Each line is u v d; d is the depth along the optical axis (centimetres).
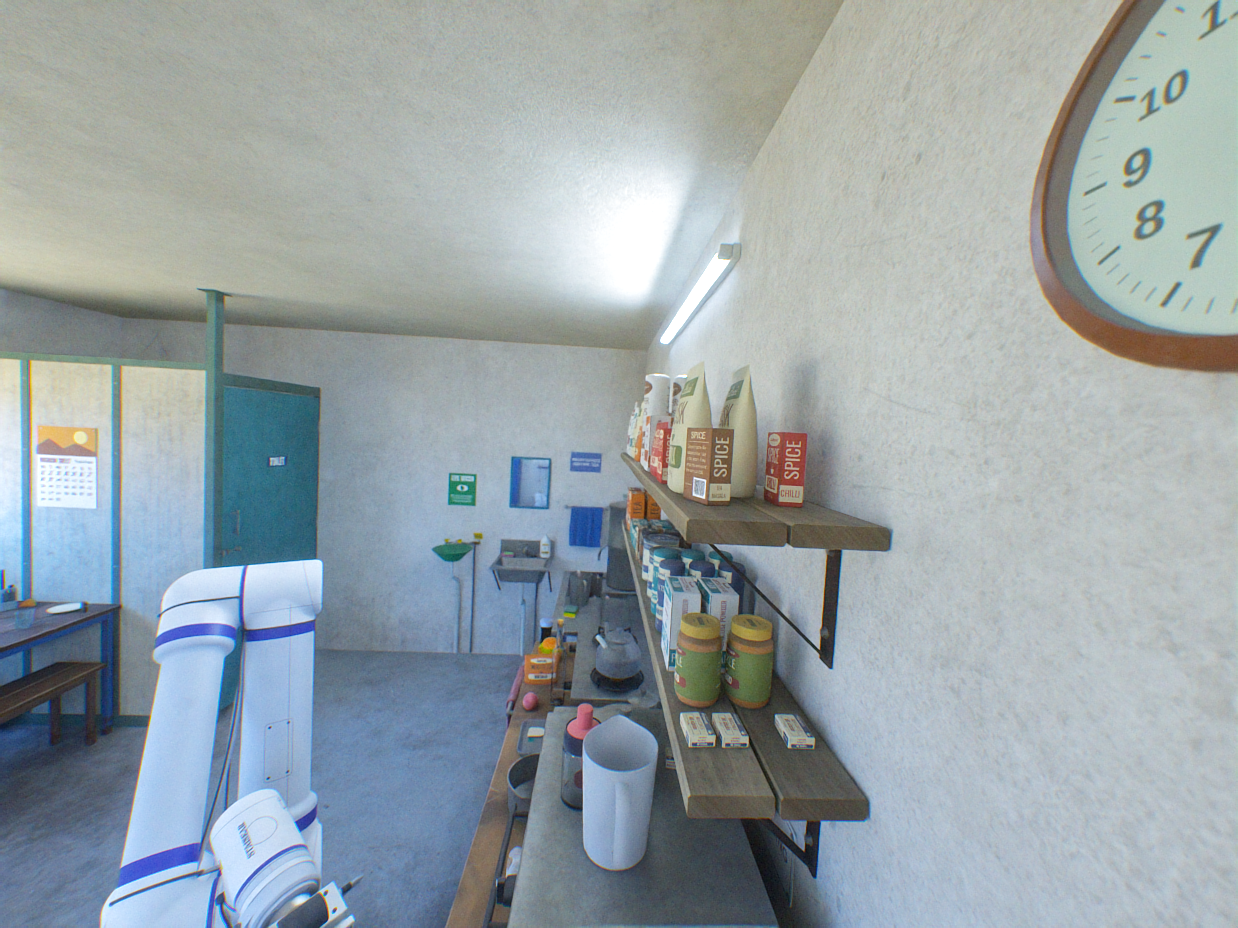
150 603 267.0
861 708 56.7
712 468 61.8
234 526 282.1
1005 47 40.5
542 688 186.7
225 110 103.8
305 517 350.4
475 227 158.1
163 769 81.7
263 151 119.2
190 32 82.9
